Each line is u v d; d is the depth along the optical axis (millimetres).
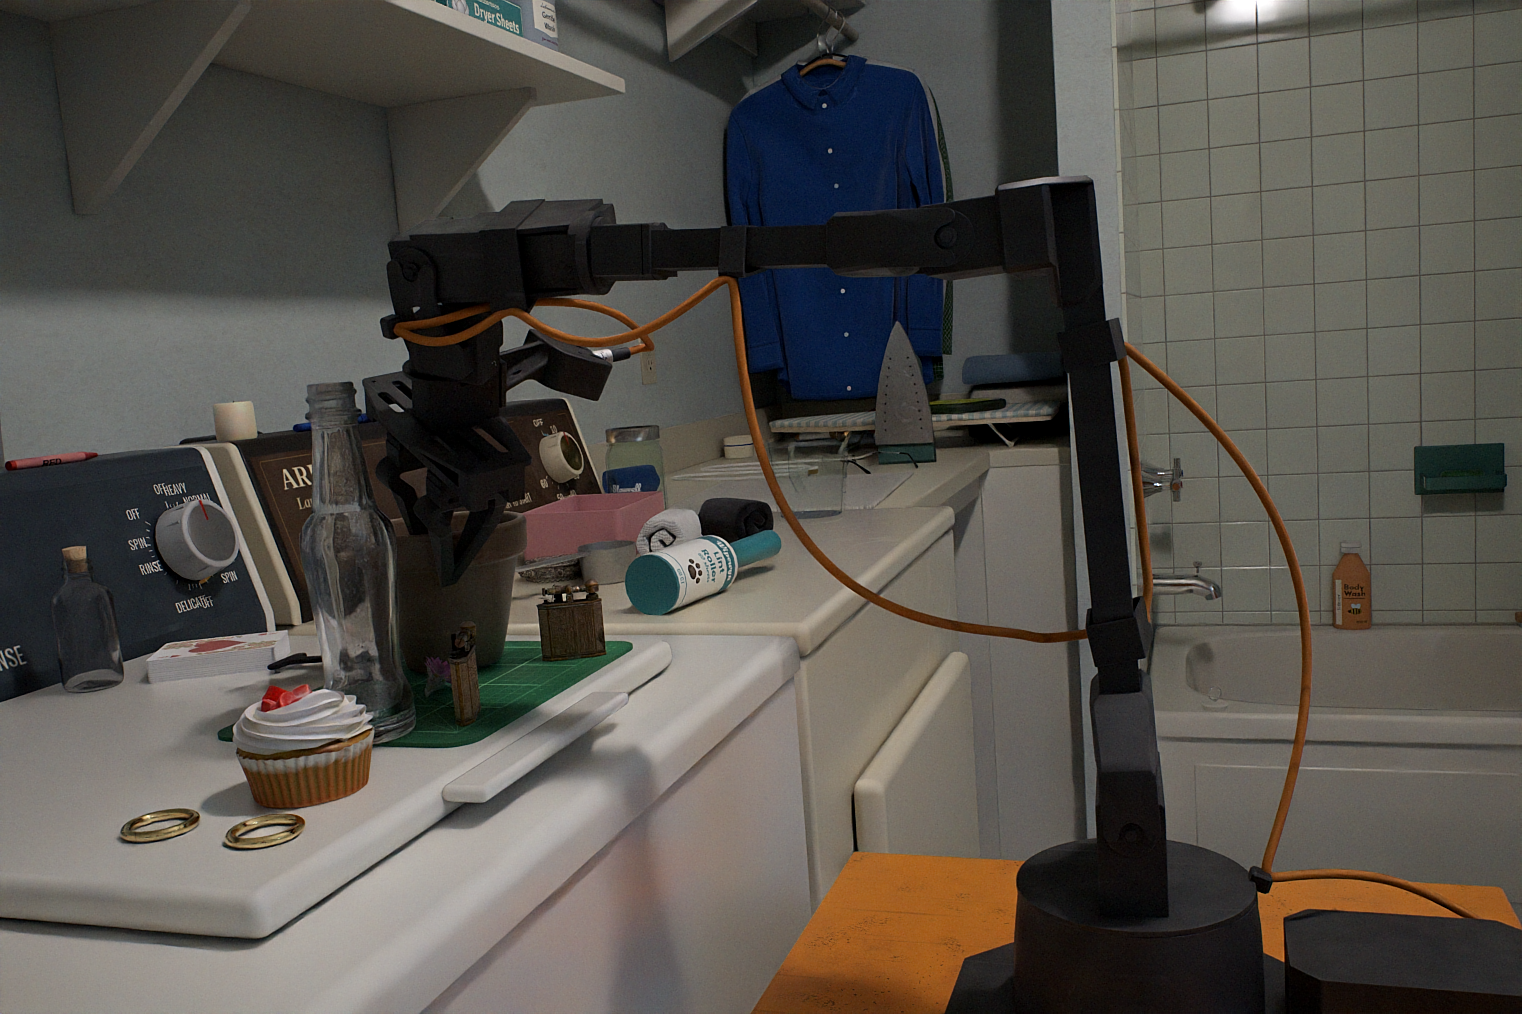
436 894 577
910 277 2916
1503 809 2322
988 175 3166
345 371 1688
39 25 1253
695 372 2869
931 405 2513
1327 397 2998
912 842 1298
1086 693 2513
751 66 3301
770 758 985
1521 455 2893
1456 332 2897
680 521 1398
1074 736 2664
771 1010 755
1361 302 2947
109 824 636
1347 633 2990
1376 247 2922
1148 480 2668
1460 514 2948
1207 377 3071
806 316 3003
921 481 2178
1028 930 686
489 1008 593
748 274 689
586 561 1333
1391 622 3022
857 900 894
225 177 1488
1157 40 2999
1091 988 652
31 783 713
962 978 757
